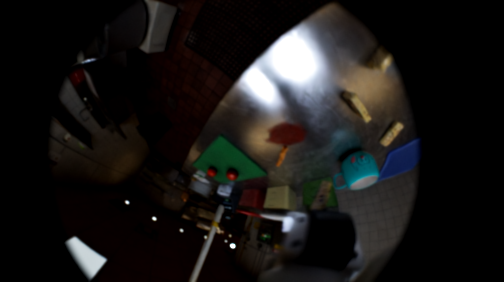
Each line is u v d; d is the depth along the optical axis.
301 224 0.058
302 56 0.085
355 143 0.144
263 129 0.255
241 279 1.034
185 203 4.792
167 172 4.094
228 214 8.020
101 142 0.869
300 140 0.233
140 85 1.019
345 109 0.111
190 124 1.600
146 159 3.785
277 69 0.124
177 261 1.023
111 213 0.871
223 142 0.340
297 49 0.079
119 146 1.533
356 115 0.101
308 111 0.164
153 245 1.075
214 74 0.803
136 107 1.463
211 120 0.288
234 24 0.334
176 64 0.730
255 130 0.268
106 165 1.219
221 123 0.287
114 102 0.543
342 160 0.207
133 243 0.739
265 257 1.340
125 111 0.824
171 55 0.622
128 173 2.555
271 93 0.169
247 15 0.247
